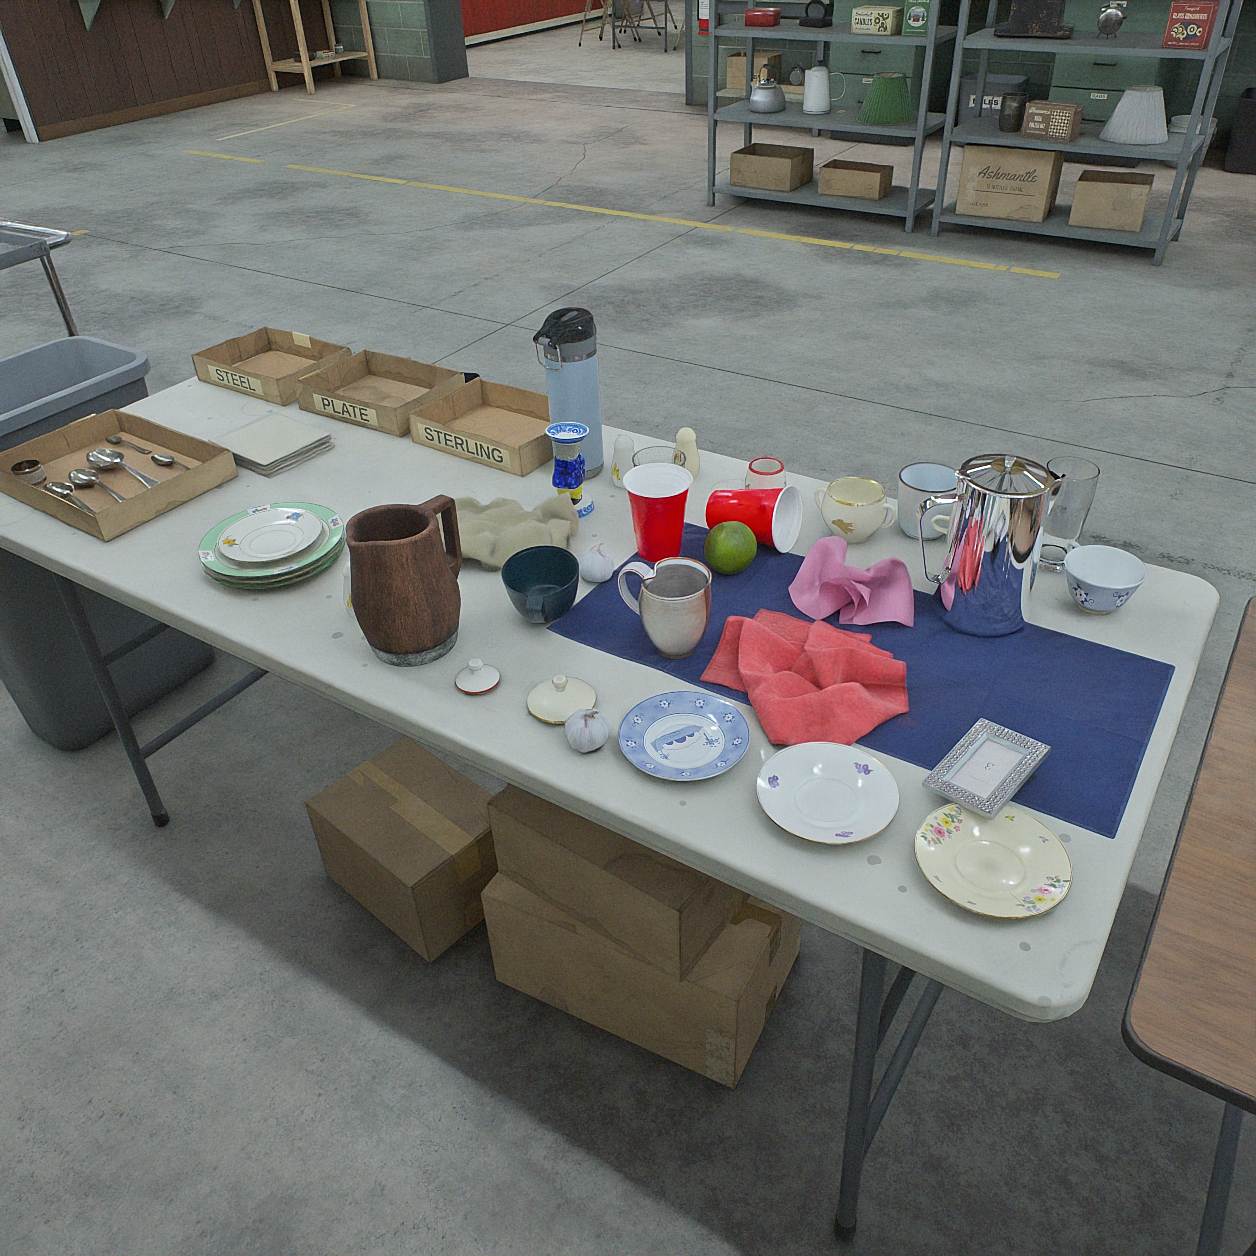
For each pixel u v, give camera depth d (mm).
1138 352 3870
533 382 3827
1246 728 1154
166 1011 1757
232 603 1416
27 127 7554
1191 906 965
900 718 1185
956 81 4695
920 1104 1585
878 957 1081
